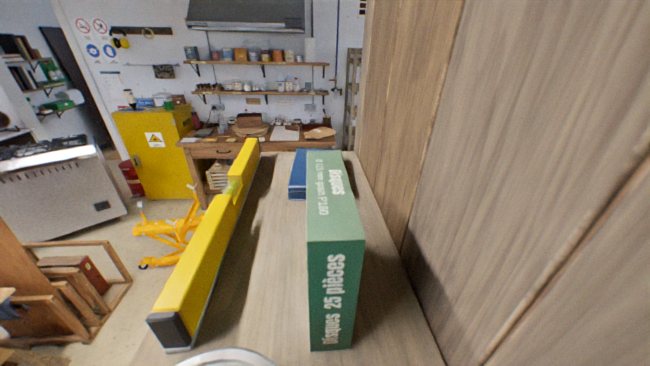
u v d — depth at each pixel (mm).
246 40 2503
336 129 3075
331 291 163
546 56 113
